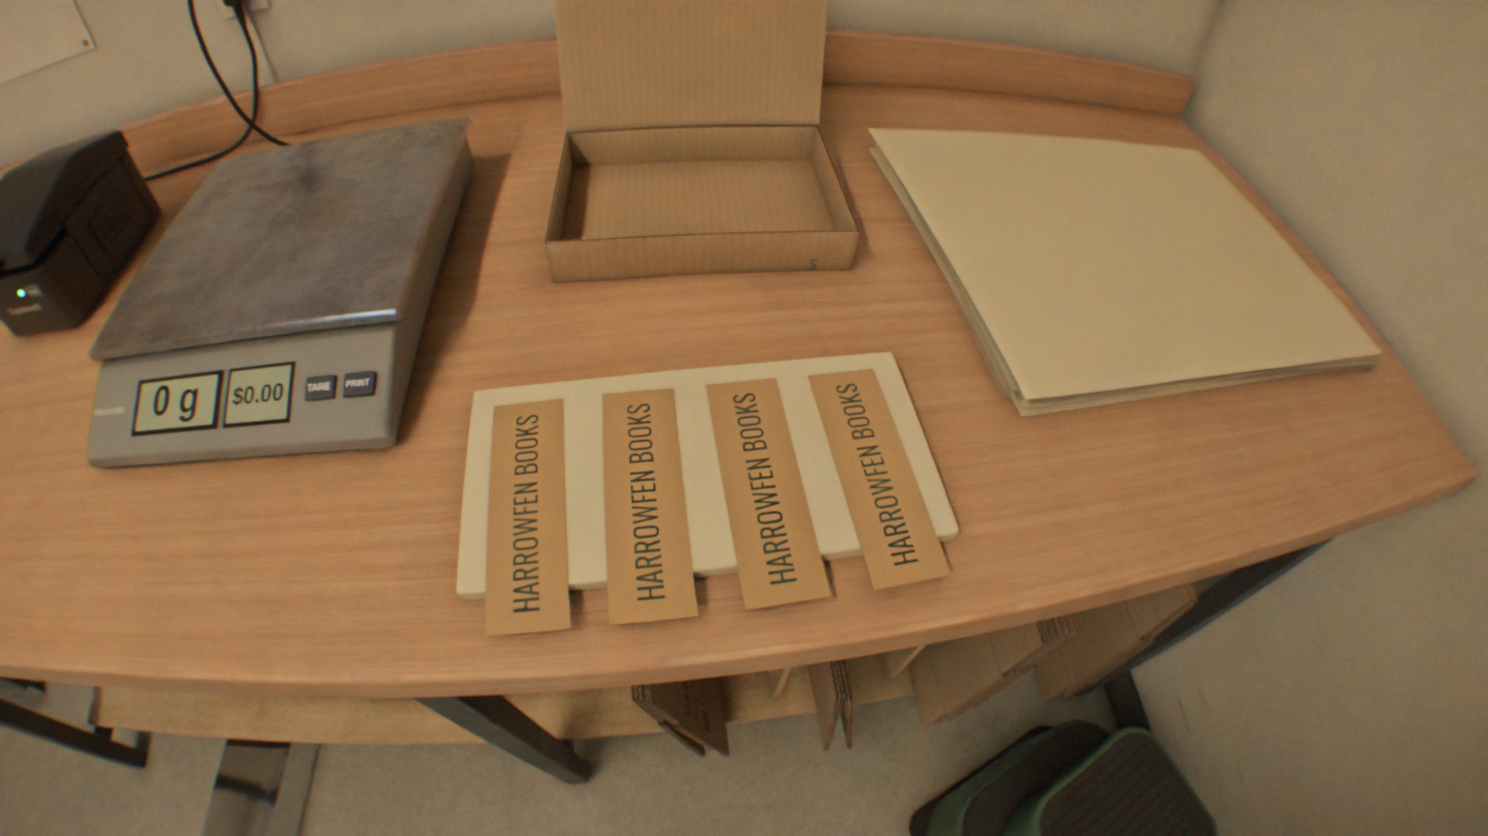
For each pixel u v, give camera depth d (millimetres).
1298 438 463
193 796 912
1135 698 1089
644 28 534
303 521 371
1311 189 654
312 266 430
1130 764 768
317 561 355
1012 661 700
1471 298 456
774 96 591
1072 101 822
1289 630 740
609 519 376
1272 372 500
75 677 295
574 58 542
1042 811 738
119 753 857
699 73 568
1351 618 633
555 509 378
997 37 769
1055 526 403
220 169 522
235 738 886
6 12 433
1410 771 510
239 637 318
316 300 407
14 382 418
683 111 590
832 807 1052
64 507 351
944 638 385
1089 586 377
